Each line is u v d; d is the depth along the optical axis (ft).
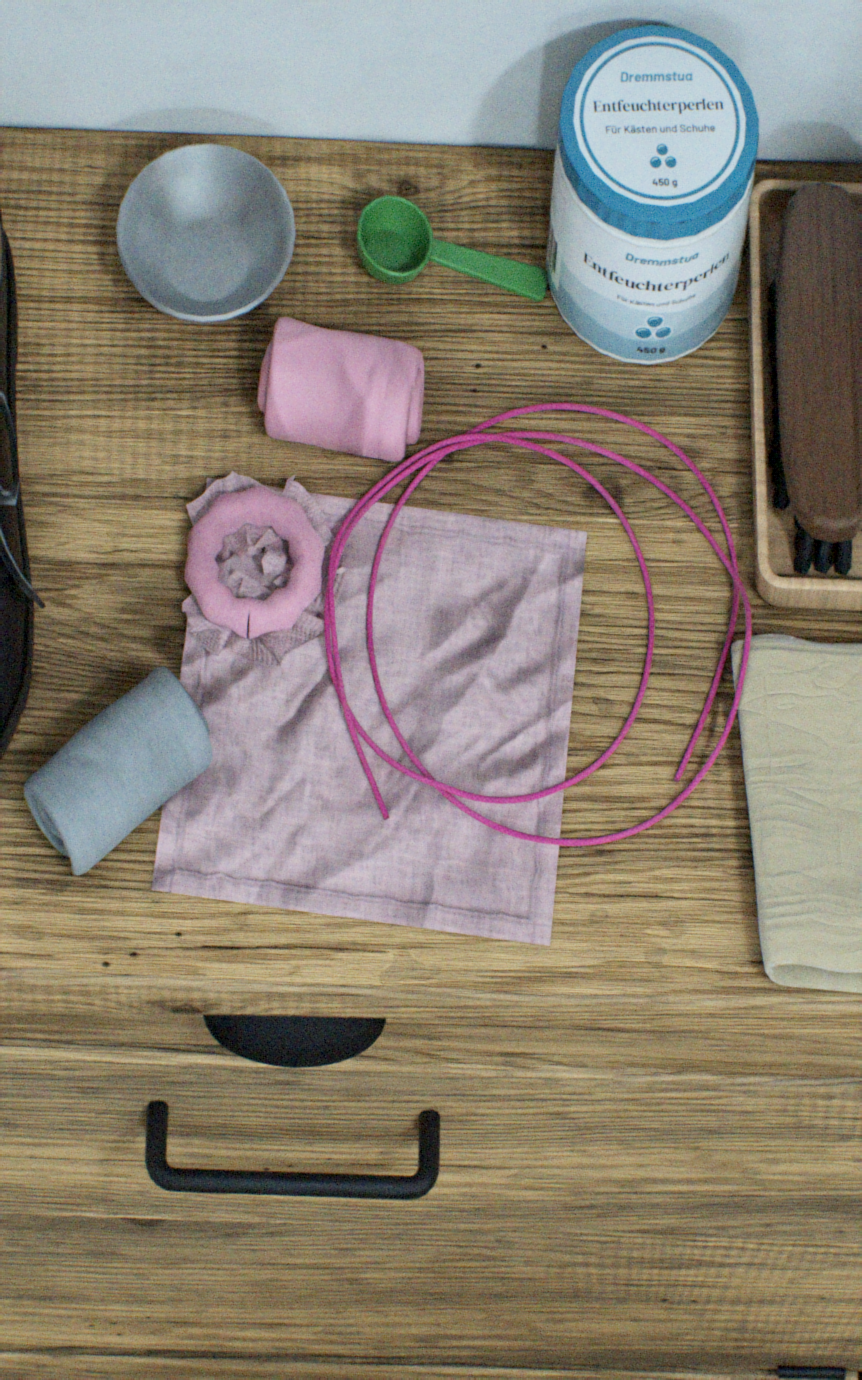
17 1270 6.931
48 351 6.212
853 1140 6.449
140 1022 6.136
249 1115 6.402
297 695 5.969
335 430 6.093
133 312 6.249
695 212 5.950
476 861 5.865
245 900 5.822
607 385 6.229
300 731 5.944
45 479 6.113
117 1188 6.642
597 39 6.215
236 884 5.832
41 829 5.850
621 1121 6.401
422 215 6.280
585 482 6.153
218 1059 6.252
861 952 5.785
